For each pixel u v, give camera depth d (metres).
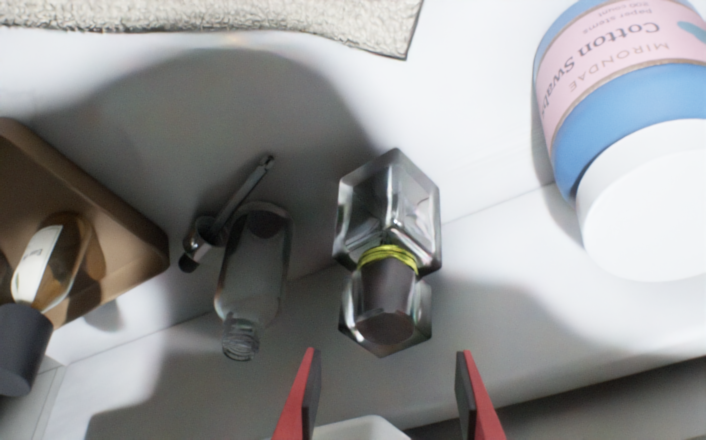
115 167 0.322
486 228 0.314
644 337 0.234
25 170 0.323
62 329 0.446
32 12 0.235
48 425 0.445
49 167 0.303
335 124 0.293
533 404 0.273
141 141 0.308
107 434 0.397
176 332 0.417
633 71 0.196
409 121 0.288
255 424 0.327
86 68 0.278
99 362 0.453
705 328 0.223
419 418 0.284
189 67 0.274
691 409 0.232
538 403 0.272
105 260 0.375
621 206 0.192
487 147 0.296
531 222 0.299
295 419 0.153
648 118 0.191
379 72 0.270
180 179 0.326
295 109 0.288
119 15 0.235
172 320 0.425
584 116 0.204
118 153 0.315
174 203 0.339
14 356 0.291
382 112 0.286
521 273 0.286
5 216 0.351
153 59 0.272
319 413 0.307
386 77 0.272
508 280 0.288
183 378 0.384
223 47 0.266
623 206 0.192
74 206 0.341
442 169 0.308
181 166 0.319
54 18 0.235
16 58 0.275
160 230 0.351
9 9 0.235
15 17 0.238
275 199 0.332
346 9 0.235
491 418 0.152
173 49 0.268
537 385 0.256
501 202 0.319
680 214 0.193
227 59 0.270
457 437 0.285
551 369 0.250
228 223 0.348
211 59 0.271
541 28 0.248
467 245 0.315
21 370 0.291
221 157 0.313
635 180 0.184
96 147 0.313
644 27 0.207
